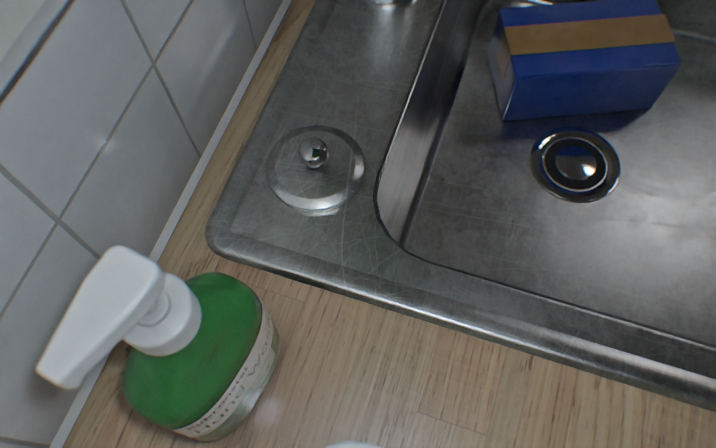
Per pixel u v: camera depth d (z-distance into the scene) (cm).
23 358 28.4
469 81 64.6
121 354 35.6
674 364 34.3
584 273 55.0
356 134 41.5
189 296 23.0
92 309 19.4
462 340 35.4
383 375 34.7
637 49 56.8
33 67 23.7
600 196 58.1
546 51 56.9
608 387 34.0
